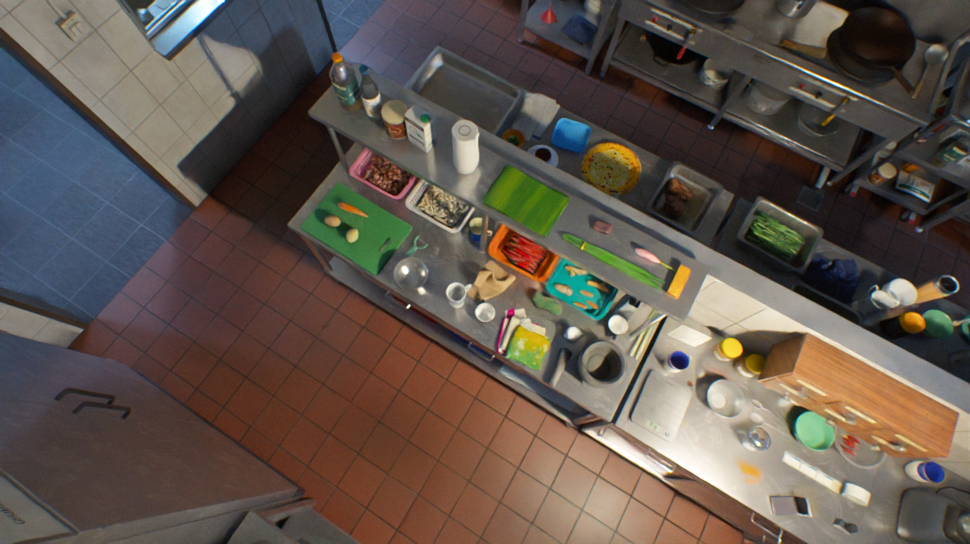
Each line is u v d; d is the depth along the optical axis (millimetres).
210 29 2765
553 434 2904
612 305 2294
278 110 3580
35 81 3682
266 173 3460
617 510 2772
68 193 3375
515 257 2295
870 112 2911
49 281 3160
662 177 2534
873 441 1924
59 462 1352
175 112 2838
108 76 2411
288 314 3117
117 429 1821
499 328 2246
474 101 2671
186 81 2799
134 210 3341
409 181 2492
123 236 3275
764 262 2383
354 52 3840
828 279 2278
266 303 3139
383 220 2401
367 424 2901
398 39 3894
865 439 1946
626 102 3731
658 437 2098
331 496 2767
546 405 2744
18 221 3297
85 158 3470
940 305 2327
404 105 1949
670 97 3754
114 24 2316
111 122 2540
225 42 2894
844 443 2104
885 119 2898
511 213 1907
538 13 3777
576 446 2883
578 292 2308
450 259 2356
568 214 1927
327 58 3763
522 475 2823
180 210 3348
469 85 2707
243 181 3434
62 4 2098
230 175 3448
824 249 2413
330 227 2383
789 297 1890
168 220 3321
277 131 3580
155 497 1501
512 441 2885
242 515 2021
